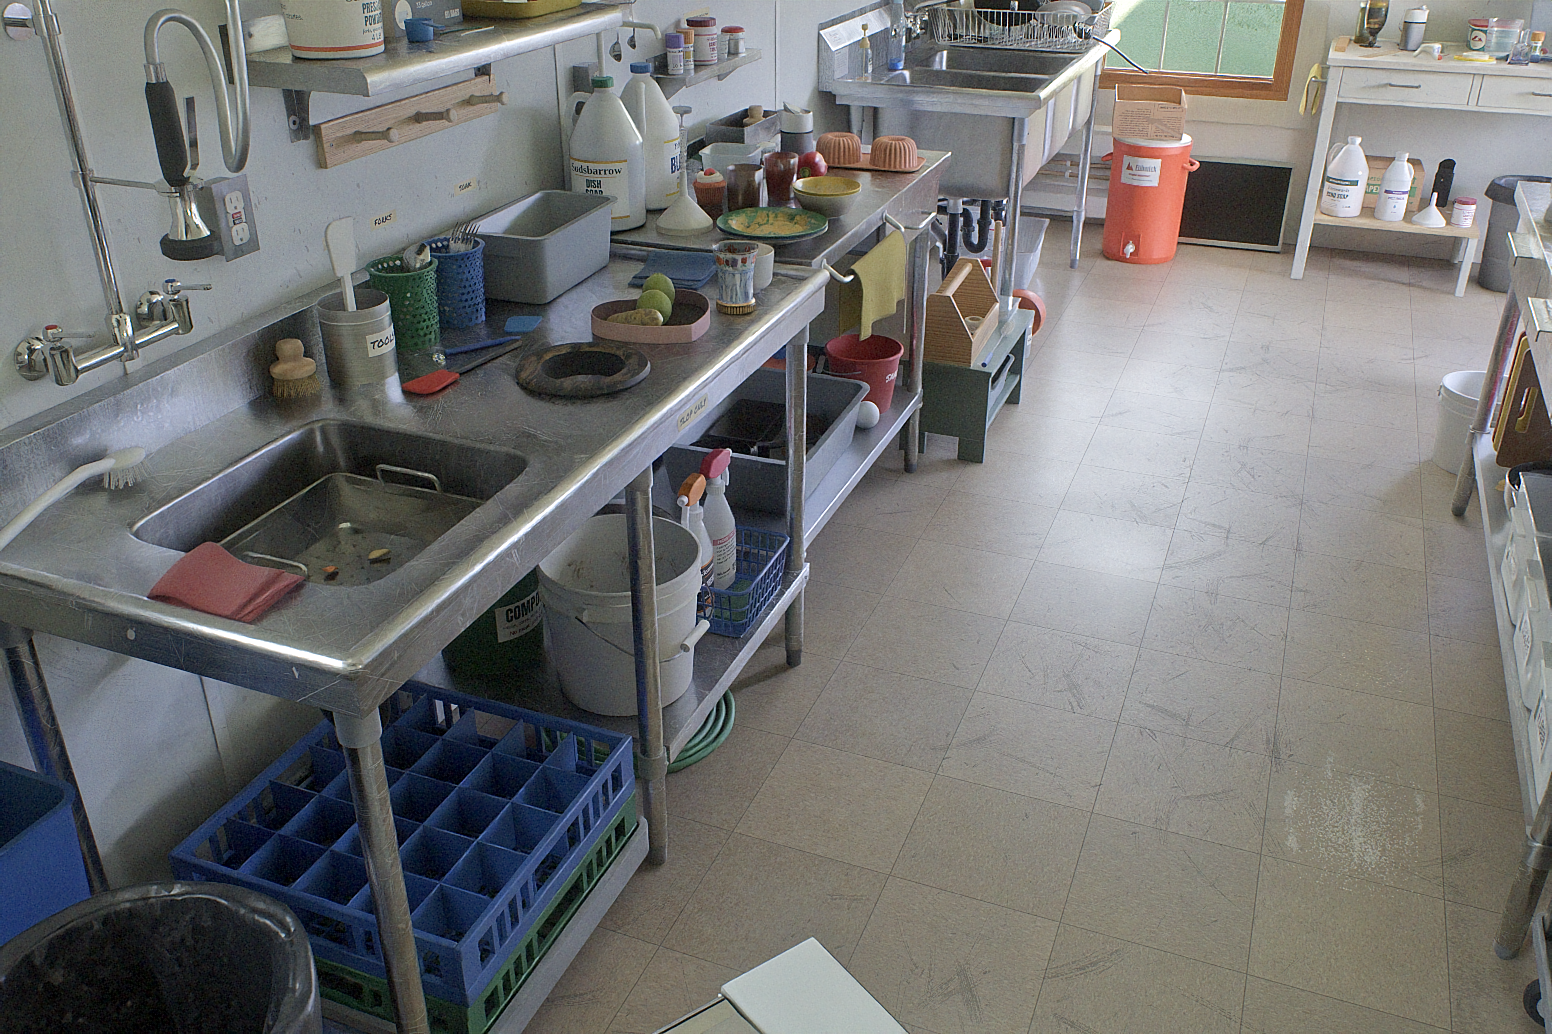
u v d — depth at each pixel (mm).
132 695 1986
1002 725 2761
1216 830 2476
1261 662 2965
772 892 2335
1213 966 2184
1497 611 2729
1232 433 4056
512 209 2548
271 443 1904
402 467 1975
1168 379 4443
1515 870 2381
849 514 3592
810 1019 1180
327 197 2189
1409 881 2357
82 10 1703
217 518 1827
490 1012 1896
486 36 2122
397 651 1458
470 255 2272
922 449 3925
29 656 1675
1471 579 3284
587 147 2694
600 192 2730
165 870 2115
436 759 2181
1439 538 3469
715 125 3418
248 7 1959
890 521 3556
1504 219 5129
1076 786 2588
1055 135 4577
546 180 2805
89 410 1761
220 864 2021
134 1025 1572
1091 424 4117
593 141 2690
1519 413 3304
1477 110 4899
